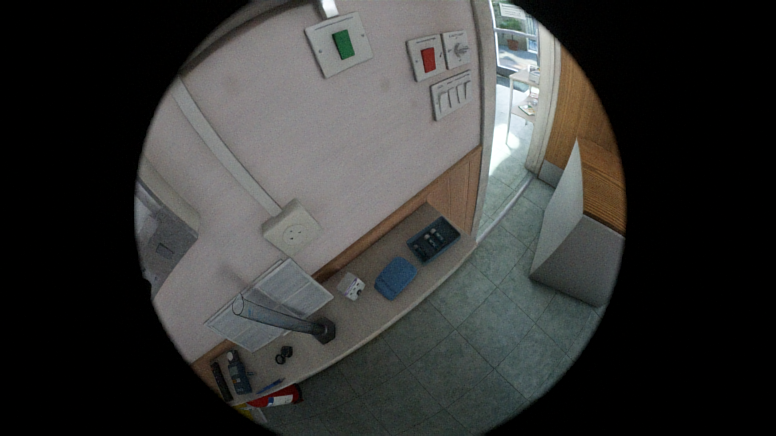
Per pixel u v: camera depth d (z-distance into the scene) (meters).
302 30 0.184
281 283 0.401
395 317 0.410
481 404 0.735
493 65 0.397
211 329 0.346
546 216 1.236
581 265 0.698
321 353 0.391
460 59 0.342
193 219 0.211
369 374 1.060
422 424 0.751
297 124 0.268
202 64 0.132
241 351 0.420
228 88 0.177
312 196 0.359
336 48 0.220
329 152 0.328
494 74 0.420
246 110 0.211
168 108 0.130
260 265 0.368
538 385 0.653
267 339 0.426
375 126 0.350
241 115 0.210
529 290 1.080
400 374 1.019
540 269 0.984
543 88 0.988
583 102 0.730
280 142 0.269
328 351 0.392
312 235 0.367
